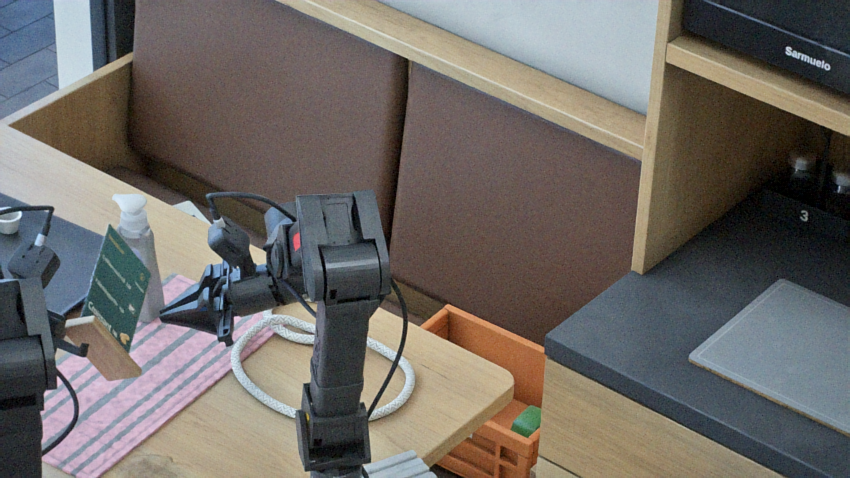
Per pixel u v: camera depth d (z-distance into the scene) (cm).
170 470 297.3
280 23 376.1
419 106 363.4
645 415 284.4
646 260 299.4
